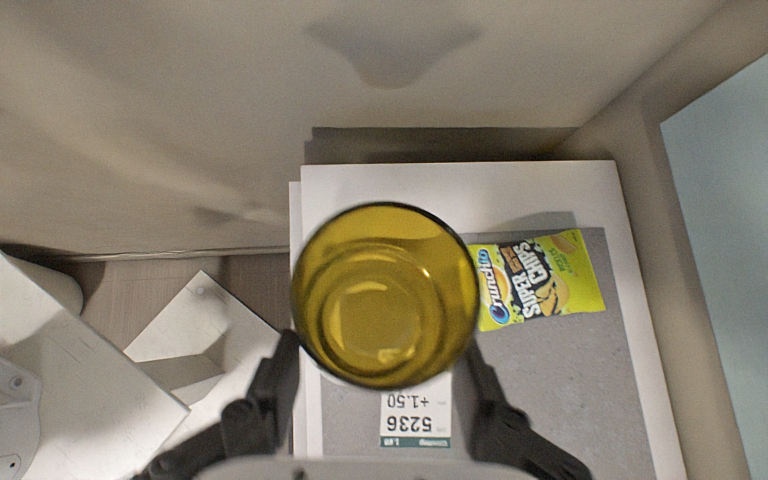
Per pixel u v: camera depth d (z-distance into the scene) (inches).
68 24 14.72
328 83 19.35
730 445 16.80
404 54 17.74
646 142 20.53
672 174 19.06
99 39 15.53
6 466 16.90
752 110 14.54
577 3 15.63
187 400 40.60
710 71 16.95
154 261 51.47
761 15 14.88
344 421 17.30
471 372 5.93
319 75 18.71
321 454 16.92
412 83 19.88
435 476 4.04
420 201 20.35
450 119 23.61
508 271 18.64
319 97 20.42
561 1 15.47
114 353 19.53
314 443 16.99
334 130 23.82
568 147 27.25
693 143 16.96
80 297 48.53
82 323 19.67
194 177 28.86
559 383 18.98
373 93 20.45
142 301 50.11
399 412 17.51
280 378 5.58
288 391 6.07
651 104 20.11
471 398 5.75
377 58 17.86
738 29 15.73
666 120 18.26
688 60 17.95
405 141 25.92
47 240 41.38
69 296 46.32
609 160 22.53
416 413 17.59
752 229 14.73
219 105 20.43
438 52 17.79
